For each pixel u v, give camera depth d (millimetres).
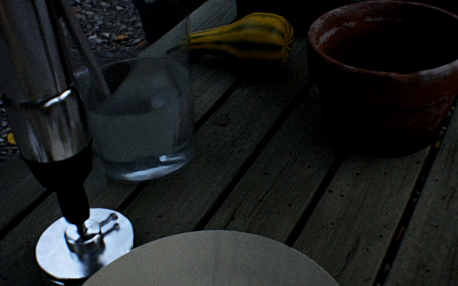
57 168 405
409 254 493
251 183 578
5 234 556
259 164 600
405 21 639
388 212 533
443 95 539
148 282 438
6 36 351
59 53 373
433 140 603
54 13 364
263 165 598
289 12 804
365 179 571
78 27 383
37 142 391
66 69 383
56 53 371
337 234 516
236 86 737
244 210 549
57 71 375
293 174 584
